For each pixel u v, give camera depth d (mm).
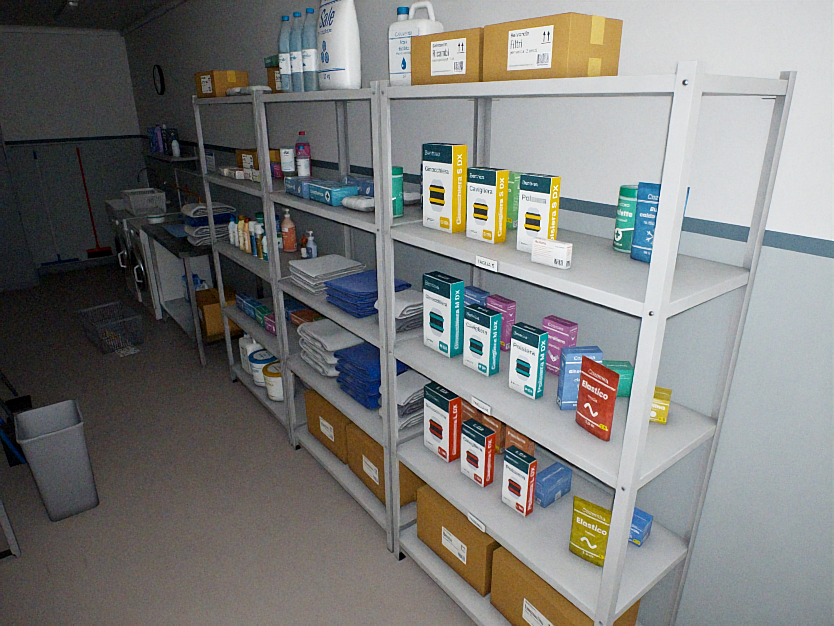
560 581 1541
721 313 1454
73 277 6304
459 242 1633
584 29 1227
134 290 5529
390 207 1835
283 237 3271
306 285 2603
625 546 1338
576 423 1508
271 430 3287
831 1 1113
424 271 2499
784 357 1349
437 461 2074
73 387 3802
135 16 5296
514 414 1555
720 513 1582
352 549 2397
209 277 5157
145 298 5193
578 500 1582
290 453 3068
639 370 1167
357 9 2462
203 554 2370
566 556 1627
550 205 1424
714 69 1330
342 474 2701
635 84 1034
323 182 2387
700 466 1589
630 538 1669
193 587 2204
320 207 2214
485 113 1963
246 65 3588
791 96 1200
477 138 1978
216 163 4510
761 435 1437
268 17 3184
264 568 2298
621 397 1638
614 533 1324
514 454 1760
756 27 1236
